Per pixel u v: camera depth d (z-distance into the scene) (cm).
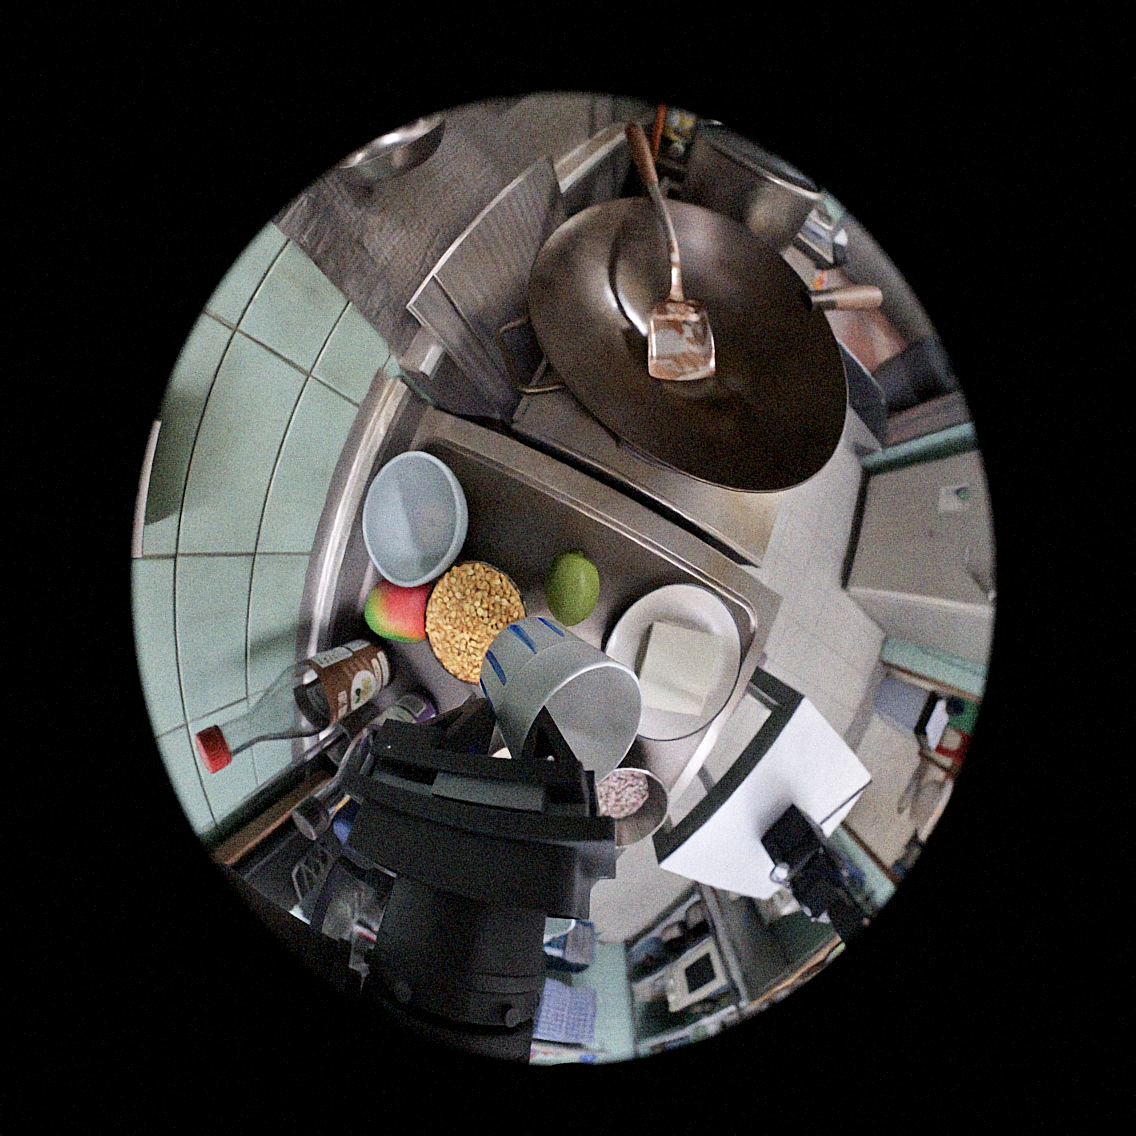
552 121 13.3
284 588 20.8
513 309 29.6
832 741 33.4
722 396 28.0
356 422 22.8
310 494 20.8
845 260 41.9
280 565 19.6
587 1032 50.4
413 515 31.4
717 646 29.1
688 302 23.6
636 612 30.7
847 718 107.7
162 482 5.9
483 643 27.1
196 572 10.3
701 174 17.0
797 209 13.8
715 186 17.2
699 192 19.8
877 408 52.6
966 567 33.9
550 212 23.1
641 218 20.0
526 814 6.7
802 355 21.6
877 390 49.5
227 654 14.5
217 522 11.5
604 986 90.4
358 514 27.7
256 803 13.9
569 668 13.0
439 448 32.6
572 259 21.6
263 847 14.9
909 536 62.8
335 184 6.0
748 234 17.7
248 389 10.3
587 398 20.5
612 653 31.0
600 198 30.8
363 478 26.0
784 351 23.2
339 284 12.4
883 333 88.1
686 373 28.2
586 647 15.2
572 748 17.6
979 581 27.9
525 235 23.2
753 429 25.2
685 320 25.9
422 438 32.2
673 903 120.6
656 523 31.3
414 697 31.6
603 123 17.5
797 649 108.1
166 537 7.1
